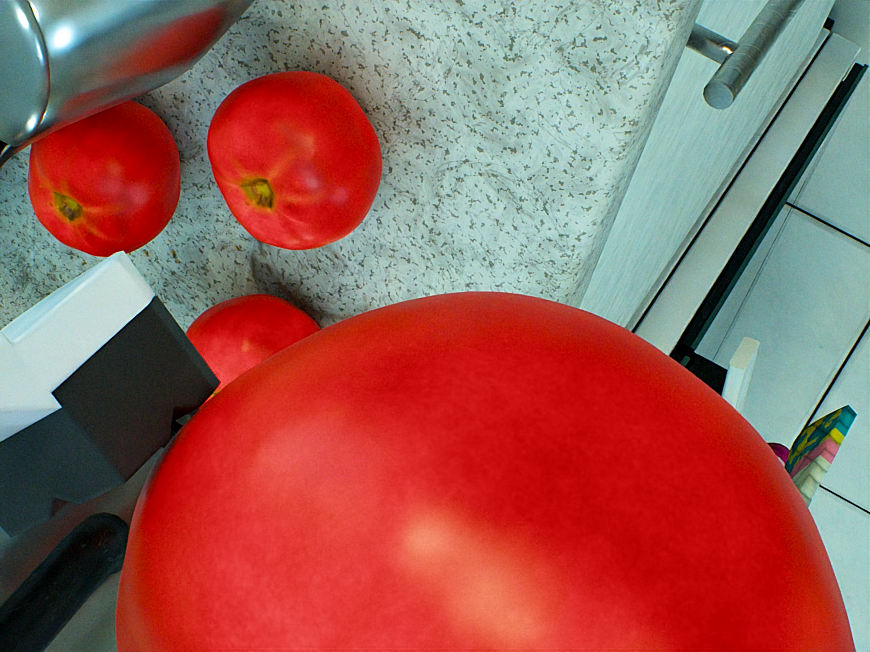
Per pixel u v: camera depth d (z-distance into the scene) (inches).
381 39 22.29
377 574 4.51
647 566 4.53
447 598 4.48
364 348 4.92
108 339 5.20
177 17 20.32
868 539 75.91
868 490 73.98
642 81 20.69
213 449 4.93
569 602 4.47
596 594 4.48
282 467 4.70
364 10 22.12
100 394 5.10
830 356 70.18
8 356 4.88
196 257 27.24
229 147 21.88
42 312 5.21
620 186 22.79
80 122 23.99
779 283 69.05
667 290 46.49
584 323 5.21
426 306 5.12
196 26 20.75
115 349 5.20
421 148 23.20
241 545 4.69
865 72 60.79
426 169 23.41
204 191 26.09
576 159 21.95
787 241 67.47
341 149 21.89
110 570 24.78
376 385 4.78
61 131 23.97
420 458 4.60
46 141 24.05
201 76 24.47
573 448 4.67
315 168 21.72
